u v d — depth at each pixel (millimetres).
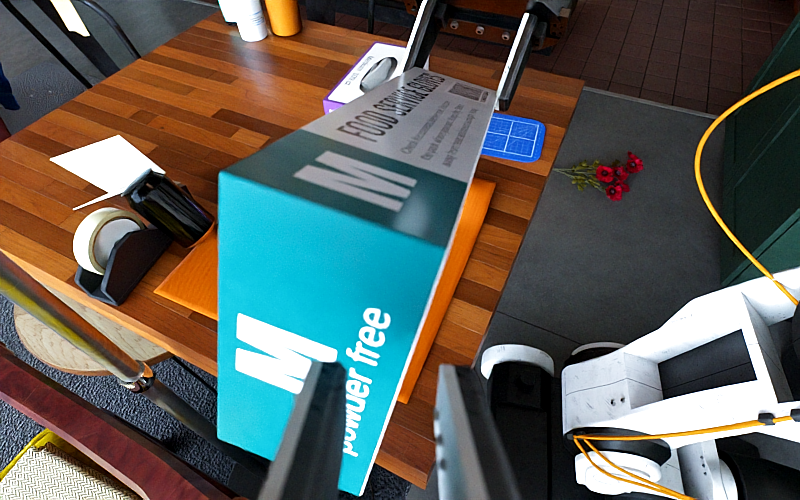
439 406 105
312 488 67
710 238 1630
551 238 1646
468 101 259
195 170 786
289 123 869
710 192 1781
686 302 1460
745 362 495
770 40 2553
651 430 575
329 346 137
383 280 119
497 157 792
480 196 701
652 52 2494
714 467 840
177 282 628
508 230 682
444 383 97
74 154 626
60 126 878
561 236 1651
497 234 677
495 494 67
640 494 812
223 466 1161
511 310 1454
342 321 130
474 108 247
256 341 145
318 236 117
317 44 1071
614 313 1440
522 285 1516
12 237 693
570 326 1413
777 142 1387
